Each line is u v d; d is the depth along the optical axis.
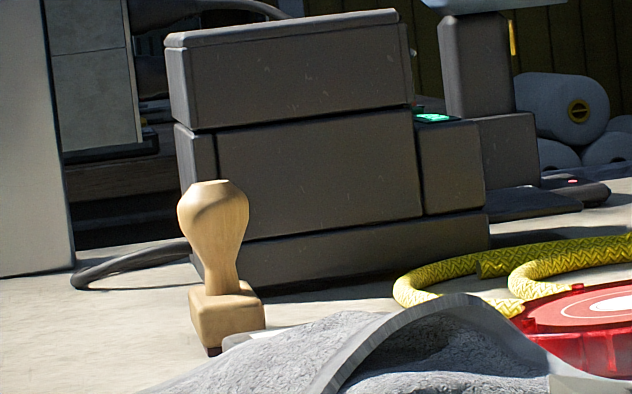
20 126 1.007
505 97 1.041
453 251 0.843
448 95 1.047
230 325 0.701
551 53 8.065
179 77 0.839
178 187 2.143
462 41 1.033
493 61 1.037
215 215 0.712
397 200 0.837
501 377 0.468
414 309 0.495
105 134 1.007
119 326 0.804
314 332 0.566
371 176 0.834
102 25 1.001
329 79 0.827
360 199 0.834
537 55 8.046
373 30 0.828
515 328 0.509
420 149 0.838
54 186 1.013
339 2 7.878
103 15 1.000
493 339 0.509
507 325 0.507
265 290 0.862
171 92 0.922
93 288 0.936
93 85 1.003
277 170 0.826
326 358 0.485
